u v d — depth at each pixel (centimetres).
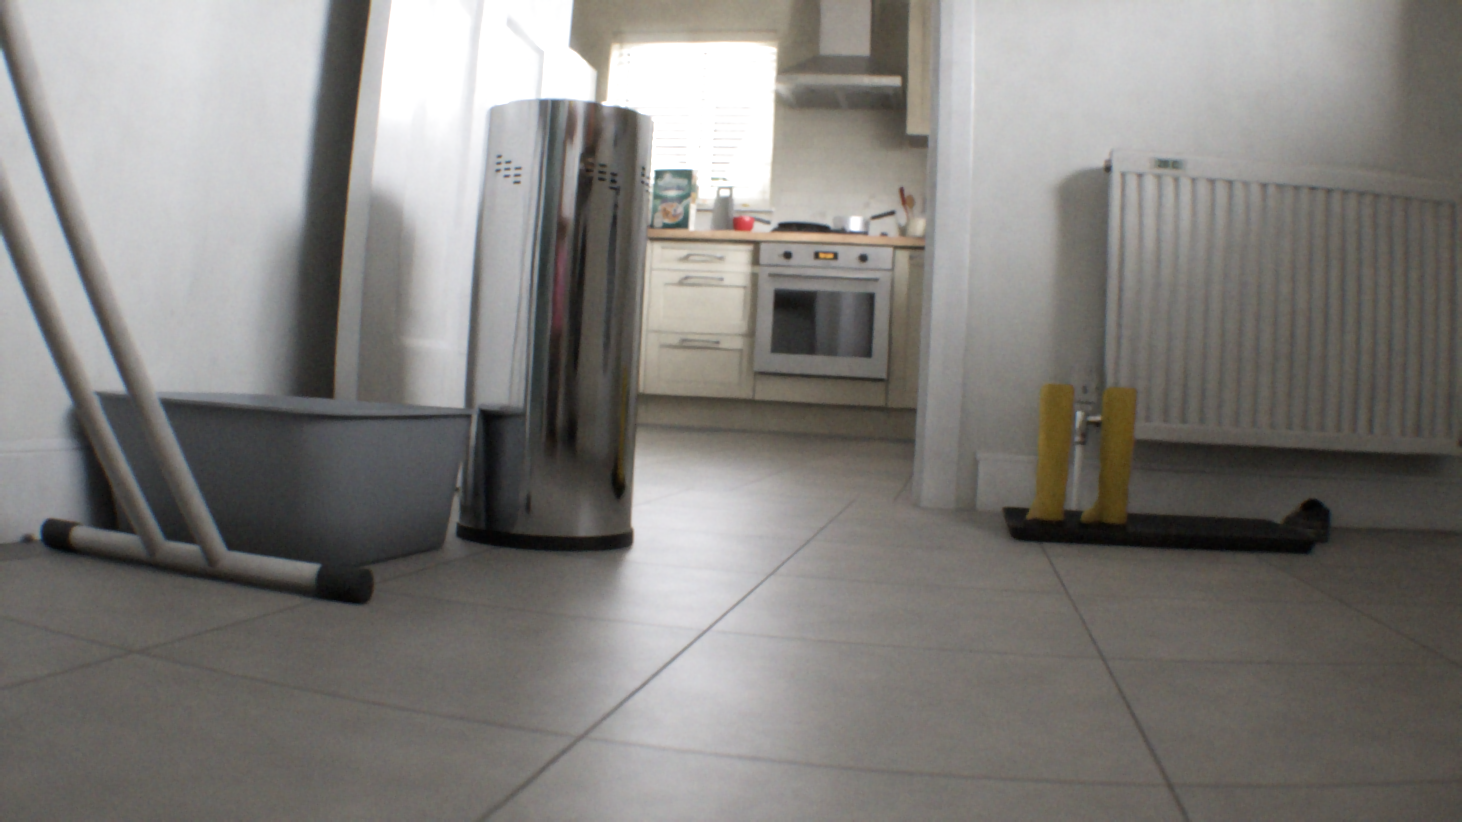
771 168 584.6
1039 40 199.9
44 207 98.1
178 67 117.2
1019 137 200.6
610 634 84.8
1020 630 93.2
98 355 108.5
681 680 72.4
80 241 70.6
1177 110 195.0
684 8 594.2
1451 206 177.0
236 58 128.3
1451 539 168.2
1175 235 187.4
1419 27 185.1
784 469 285.3
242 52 129.4
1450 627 91.8
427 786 48.8
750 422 533.0
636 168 130.3
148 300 116.5
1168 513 193.7
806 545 142.9
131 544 92.0
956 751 59.2
